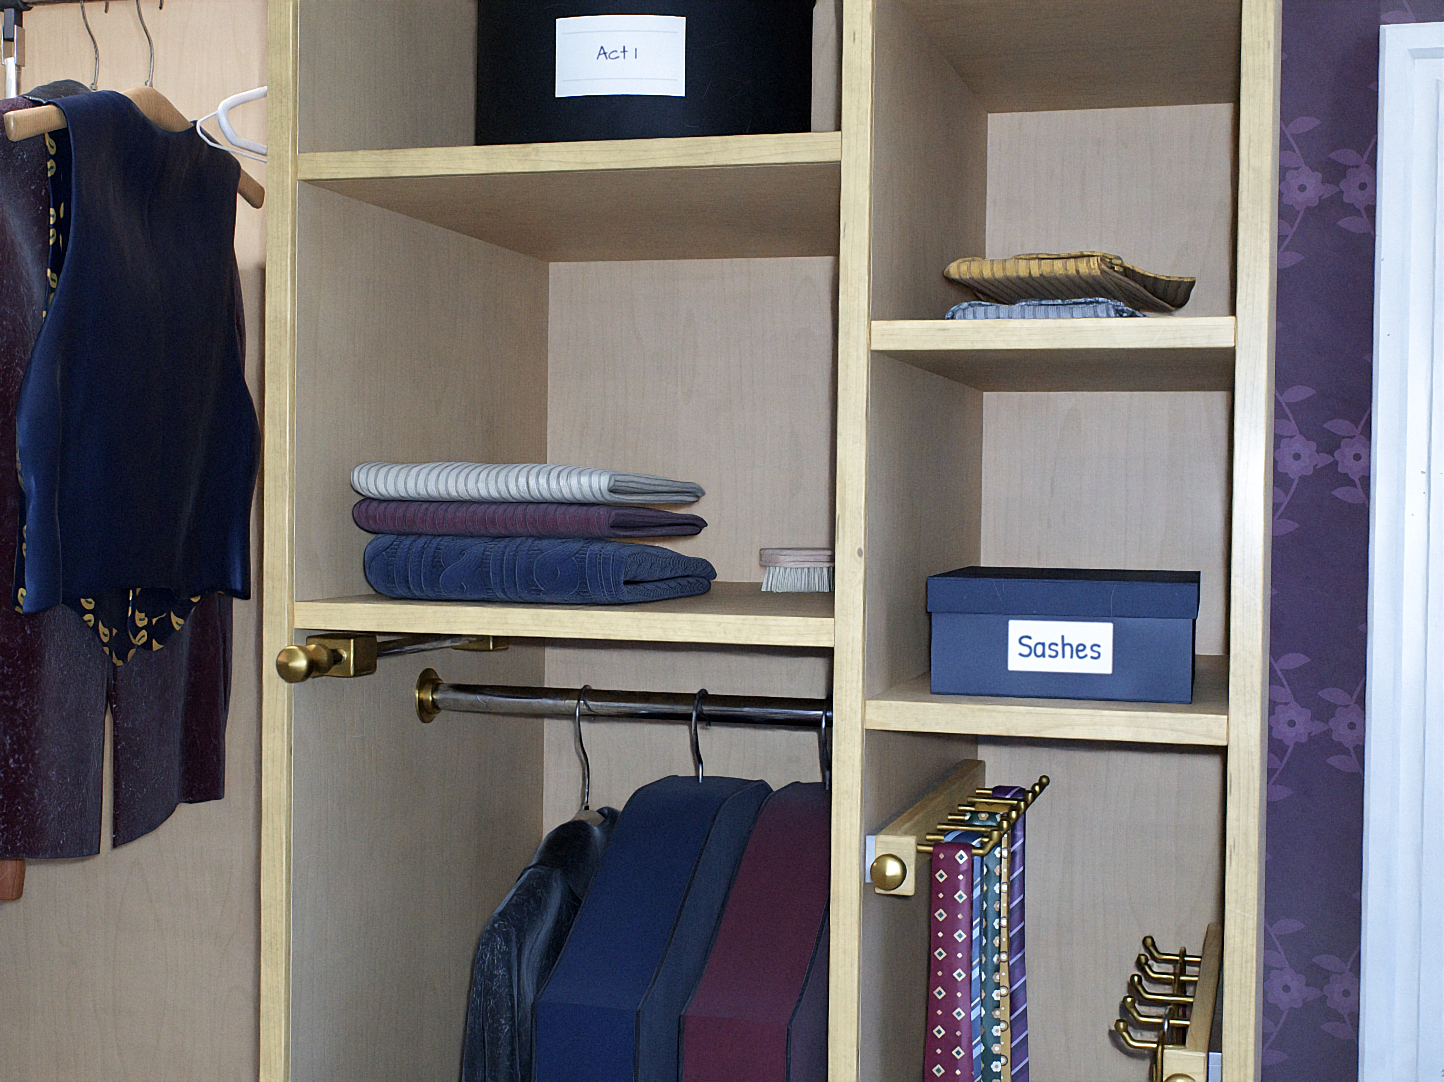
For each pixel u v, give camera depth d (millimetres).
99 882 2289
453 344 1882
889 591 1542
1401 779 1880
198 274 1977
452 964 1907
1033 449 1980
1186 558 1940
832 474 2038
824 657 2044
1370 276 1895
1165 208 1940
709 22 1583
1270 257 1394
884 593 1523
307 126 1596
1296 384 1916
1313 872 1920
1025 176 1977
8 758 1797
